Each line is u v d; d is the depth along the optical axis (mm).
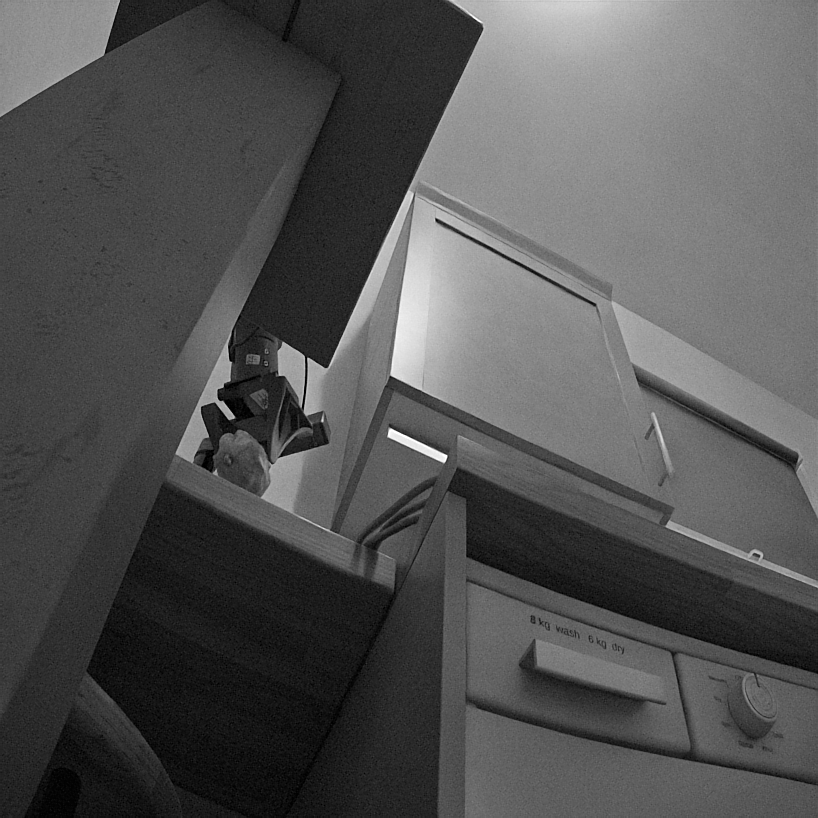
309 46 436
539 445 1212
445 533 523
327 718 688
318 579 606
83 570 134
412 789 392
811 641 637
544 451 1214
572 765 435
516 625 514
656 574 594
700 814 435
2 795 115
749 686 529
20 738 113
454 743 382
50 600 111
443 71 440
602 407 1440
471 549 585
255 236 287
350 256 489
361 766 524
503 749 425
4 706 93
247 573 609
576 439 1299
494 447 1212
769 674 591
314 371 1656
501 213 2804
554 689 479
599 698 488
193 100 296
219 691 683
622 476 1257
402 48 435
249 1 425
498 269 1722
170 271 204
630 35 2515
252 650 651
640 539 587
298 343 516
